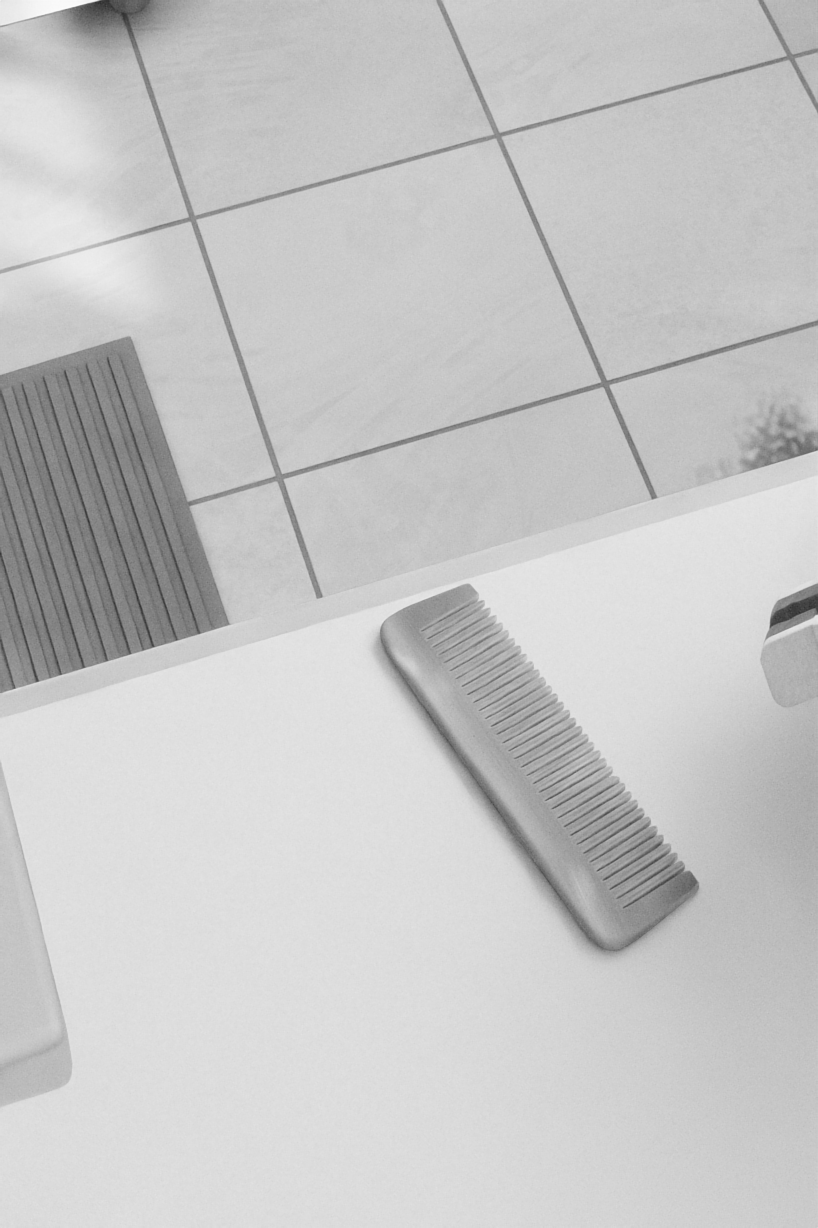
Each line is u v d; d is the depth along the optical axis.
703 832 0.915
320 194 2.383
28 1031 0.509
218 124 2.434
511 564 0.984
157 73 2.473
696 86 2.443
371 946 0.895
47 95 2.461
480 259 2.335
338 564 2.160
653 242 2.340
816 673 0.889
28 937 0.520
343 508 2.191
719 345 2.274
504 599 0.971
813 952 0.889
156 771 0.935
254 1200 0.847
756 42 2.472
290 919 0.902
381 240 2.351
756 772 0.928
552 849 0.909
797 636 0.887
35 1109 0.866
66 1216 0.846
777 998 0.880
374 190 2.384
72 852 0.918
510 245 2.343
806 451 2.208
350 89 2.454
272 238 2.356
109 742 0.942
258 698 0.951
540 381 2.258
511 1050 0.873
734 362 2.263
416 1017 0.880
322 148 2.414
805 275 2.314
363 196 2.380
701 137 2.408
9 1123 0.864
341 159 2.406
